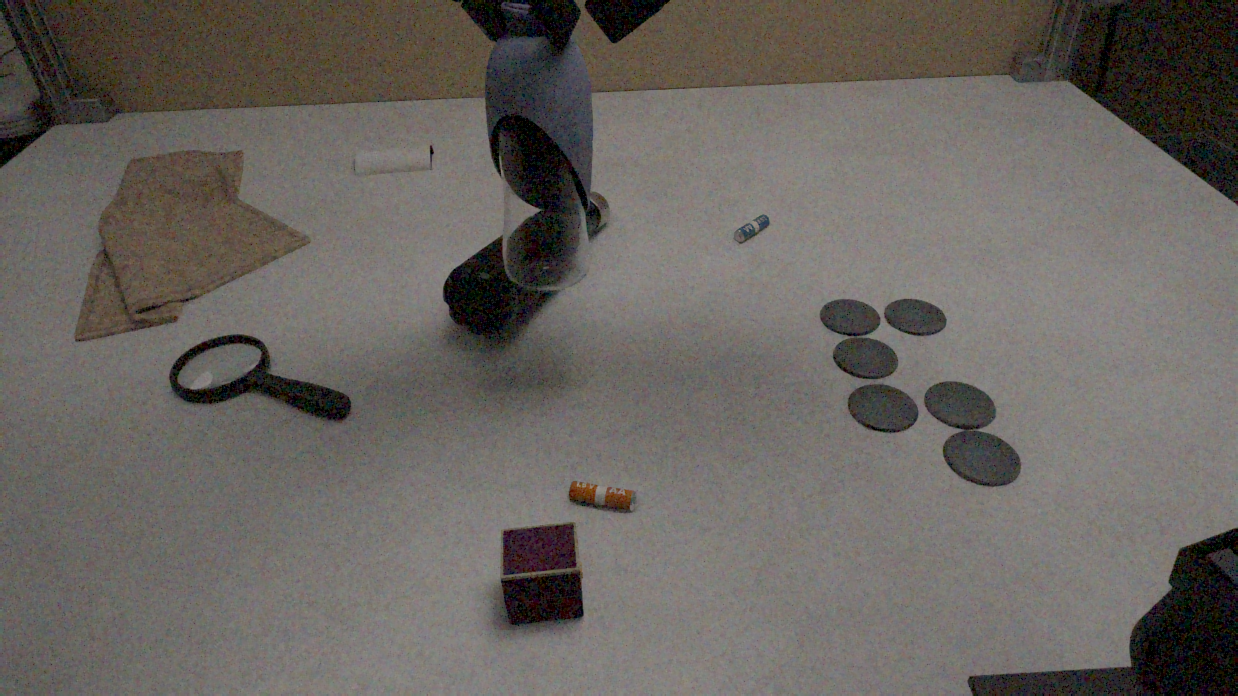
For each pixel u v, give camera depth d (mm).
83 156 1129
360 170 1055
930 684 487
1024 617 521
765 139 1113
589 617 529
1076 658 498
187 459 654
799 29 1227
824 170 1034
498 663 505
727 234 913
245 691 495
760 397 695
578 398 700
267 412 696
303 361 751
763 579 549
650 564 561
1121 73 3221
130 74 1221
